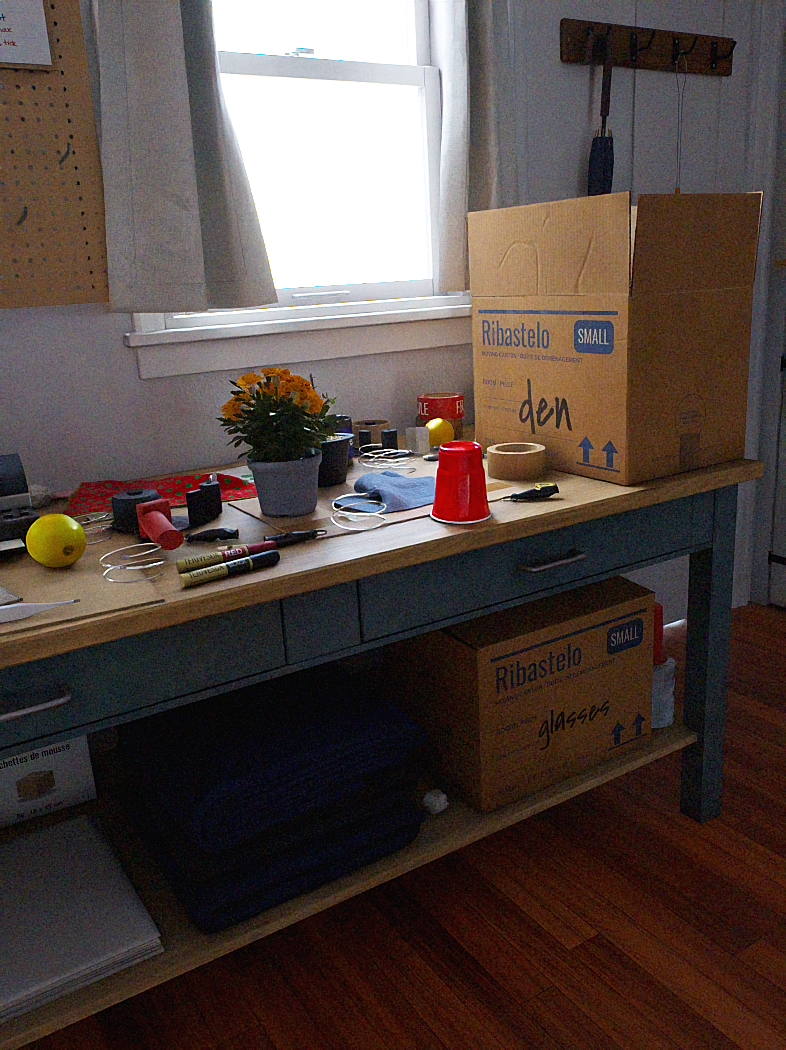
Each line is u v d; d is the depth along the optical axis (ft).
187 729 4.496
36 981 3.895
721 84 7.919
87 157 5.205
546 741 5.185
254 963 4.942
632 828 5.923
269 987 4.769
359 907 5.331
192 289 5.318
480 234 5.498
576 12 6.977
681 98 7.733
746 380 5.266
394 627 4.242
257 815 4.165
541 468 5.213
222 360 5.945
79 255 5.293
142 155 5.227
